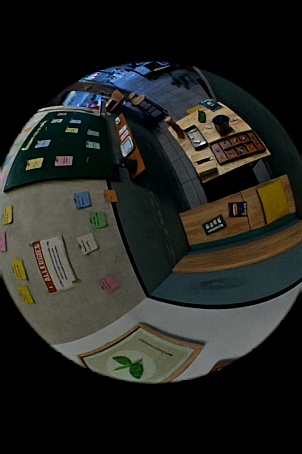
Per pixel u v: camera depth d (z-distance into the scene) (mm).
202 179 579
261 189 453
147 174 823
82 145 387
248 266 349
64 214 307
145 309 374
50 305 131
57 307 152
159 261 643
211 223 808
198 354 68
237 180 893
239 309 166
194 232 952
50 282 182
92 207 415
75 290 250
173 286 519
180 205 1138
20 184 112
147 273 543
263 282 186
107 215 466
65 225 302
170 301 393
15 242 92
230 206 686
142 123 1237
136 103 719
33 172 168
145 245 595
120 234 494
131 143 576
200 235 918
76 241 325
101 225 427
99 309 282
